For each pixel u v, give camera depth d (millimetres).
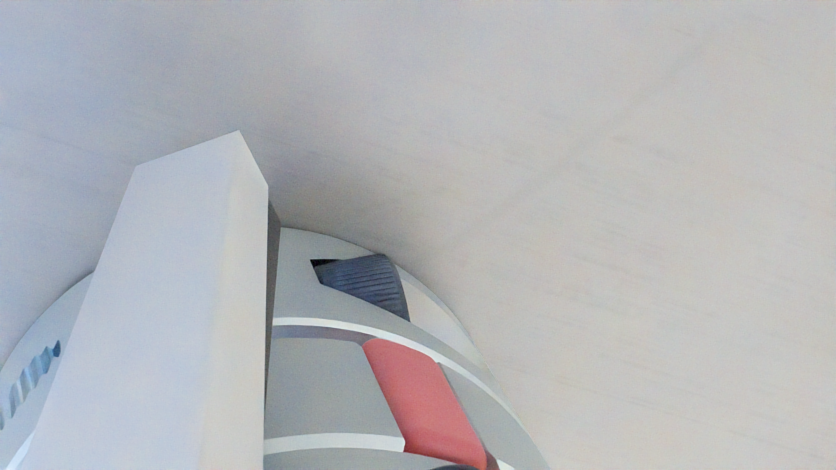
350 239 94
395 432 70
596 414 101
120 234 68
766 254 100
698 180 97
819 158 98
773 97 96
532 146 94
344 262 87
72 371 60
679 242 98
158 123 89
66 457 55
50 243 90
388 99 92
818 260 101
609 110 95
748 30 95
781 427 104
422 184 94
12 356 90
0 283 91
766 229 99
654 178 97
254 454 58
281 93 90
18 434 81
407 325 83
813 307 102
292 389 72
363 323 81
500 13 91
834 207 100
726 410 103
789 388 104
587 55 93
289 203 93
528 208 96
